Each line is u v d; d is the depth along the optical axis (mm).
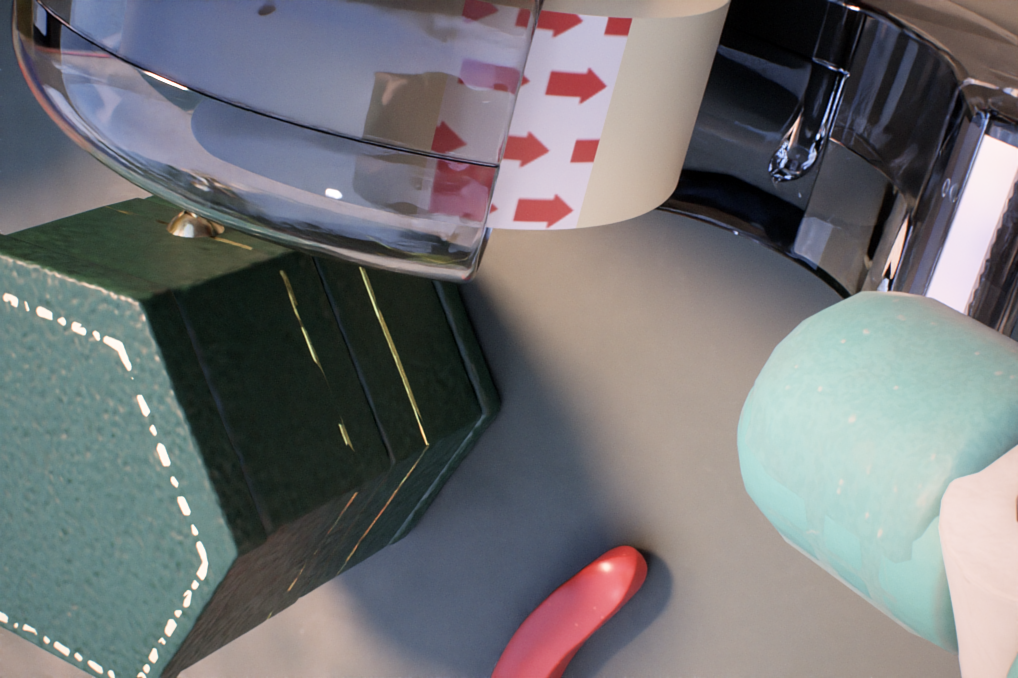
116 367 170
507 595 217
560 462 207
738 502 194
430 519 221
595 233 195
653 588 204
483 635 222
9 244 179
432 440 197
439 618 225
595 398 201
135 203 198
